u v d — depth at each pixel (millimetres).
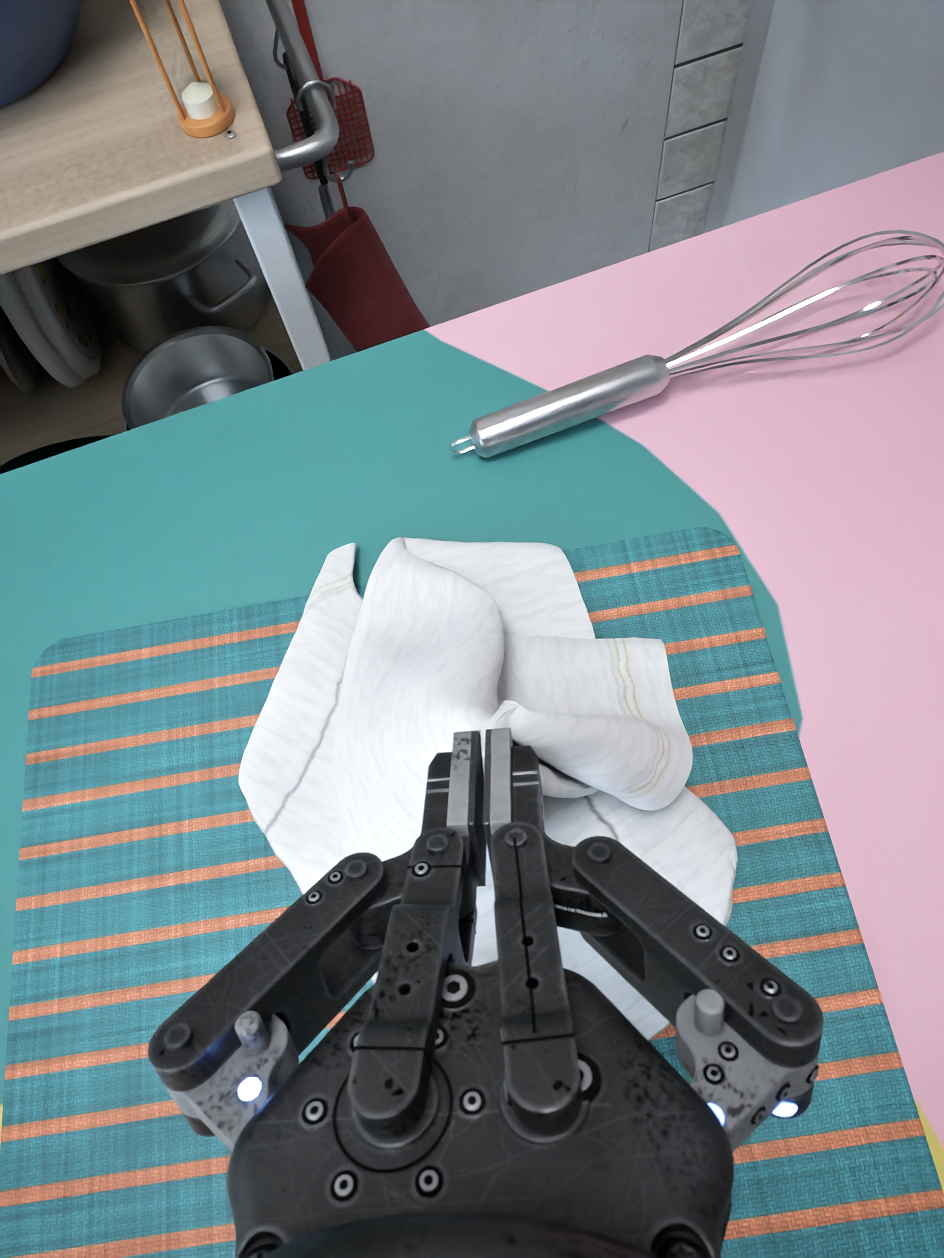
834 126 920
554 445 424
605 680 357
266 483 432
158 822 366
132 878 357
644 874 173
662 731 319
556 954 154
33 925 354
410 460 429
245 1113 149
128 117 517
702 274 458
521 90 1006
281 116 938
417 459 429
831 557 385
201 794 369
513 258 1235
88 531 431
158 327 852
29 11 473
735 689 364
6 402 909
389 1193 129
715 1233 121
